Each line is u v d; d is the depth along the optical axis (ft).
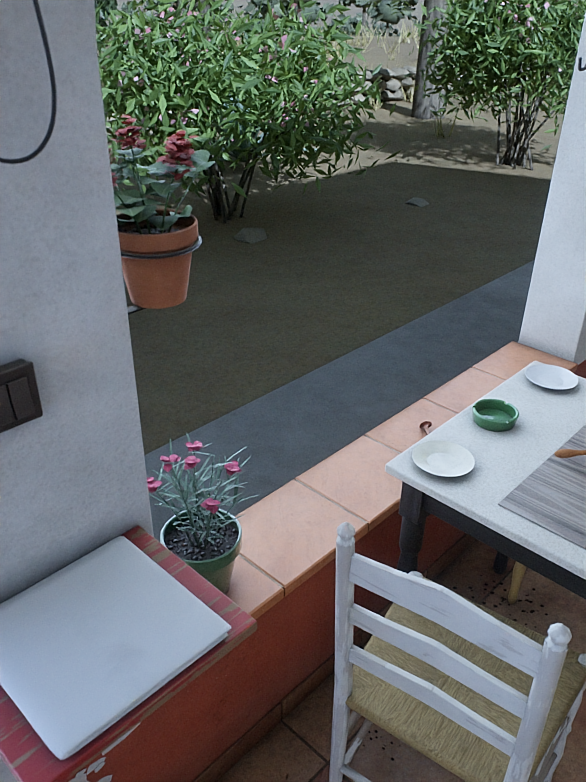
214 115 16.240
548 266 7.892
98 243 2.904
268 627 5.153
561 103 22.152
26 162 2.558
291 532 5.492
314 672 6.000
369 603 6.355
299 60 16.200
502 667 4.654
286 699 5.779
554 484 4.784
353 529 3.622
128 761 4.466
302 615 5.479
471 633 3.400
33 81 2.470
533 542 4.299
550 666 3.142
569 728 5.008
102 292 3.008
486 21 20.546
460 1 23.349
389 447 6.542
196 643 2.975
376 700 4.404
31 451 3.043
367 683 4.511
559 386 5.937
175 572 3.407
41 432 3.045
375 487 6.003
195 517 4.982
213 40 14.848
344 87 17.137
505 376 7.757
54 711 2.681
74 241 2.820
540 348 8.339
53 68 2.336
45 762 2.569
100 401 3.220
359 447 6.520
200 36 14.451
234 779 5.430
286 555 5.270
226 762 5.413
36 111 2.516
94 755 2.639
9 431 2.925
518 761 3.626
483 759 4.079
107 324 3.089
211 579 4.659
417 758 5.601
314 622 5.678
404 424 6.874
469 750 4.133
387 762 5.568
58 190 2.689
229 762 5.450
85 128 2.676
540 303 8.126
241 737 5.471
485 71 22.940
